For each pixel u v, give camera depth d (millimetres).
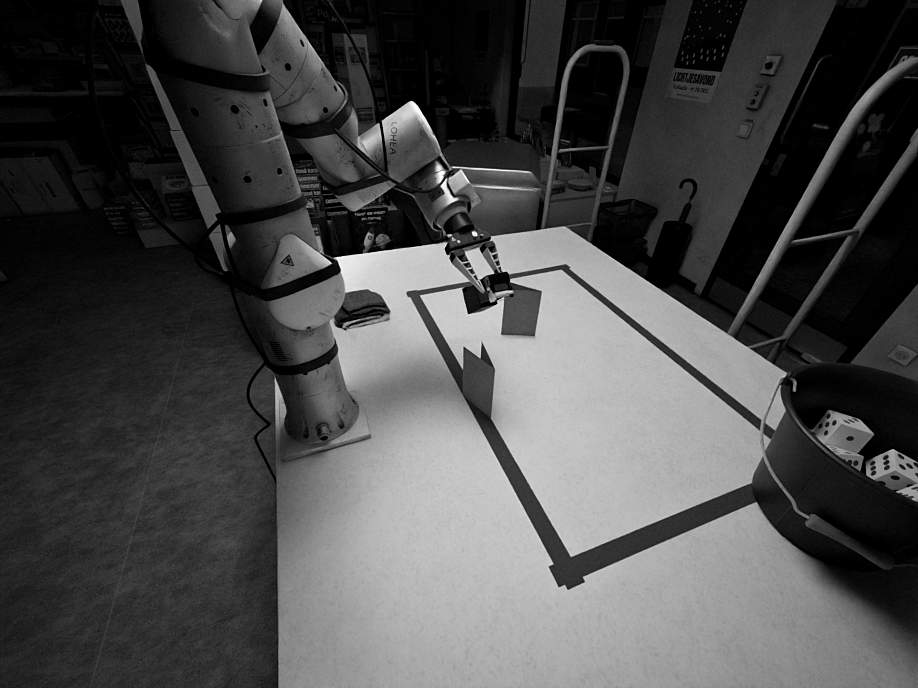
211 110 419
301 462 802
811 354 2464
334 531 693
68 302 2783
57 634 1286
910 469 671
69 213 4052
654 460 829
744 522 728
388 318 1202
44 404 2043
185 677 1207
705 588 638
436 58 4971
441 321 1210
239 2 394
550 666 554
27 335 2482
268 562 1467
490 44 5195
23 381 2168
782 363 2468
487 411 904
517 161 2365
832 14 2042
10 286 2925
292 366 707
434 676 542
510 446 847
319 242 2331
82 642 1270
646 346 1139
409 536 690
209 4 378
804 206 1059
